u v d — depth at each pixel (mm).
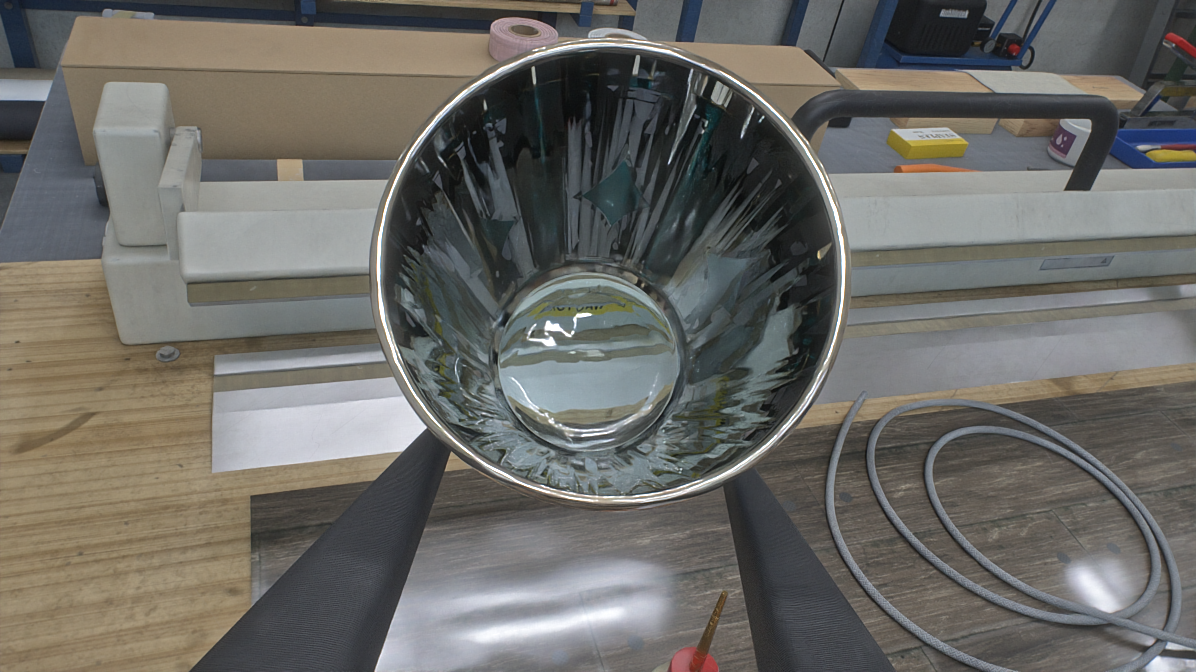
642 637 496
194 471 540
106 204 858
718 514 576
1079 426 708
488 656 473
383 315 127
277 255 480
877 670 114
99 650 445
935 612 542
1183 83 1479
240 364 609
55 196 874
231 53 932
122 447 546
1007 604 550
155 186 555
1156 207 694
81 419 558
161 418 568
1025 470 657
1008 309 822
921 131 1295
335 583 117
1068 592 572
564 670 473
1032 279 866
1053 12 3439
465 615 490
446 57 1013
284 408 584
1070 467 668
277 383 604
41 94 2309
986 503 623
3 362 584
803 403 128
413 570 507
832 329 130
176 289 594
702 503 581
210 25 978
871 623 528
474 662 469
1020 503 629
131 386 586
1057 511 628
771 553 137
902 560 570
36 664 435
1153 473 677
